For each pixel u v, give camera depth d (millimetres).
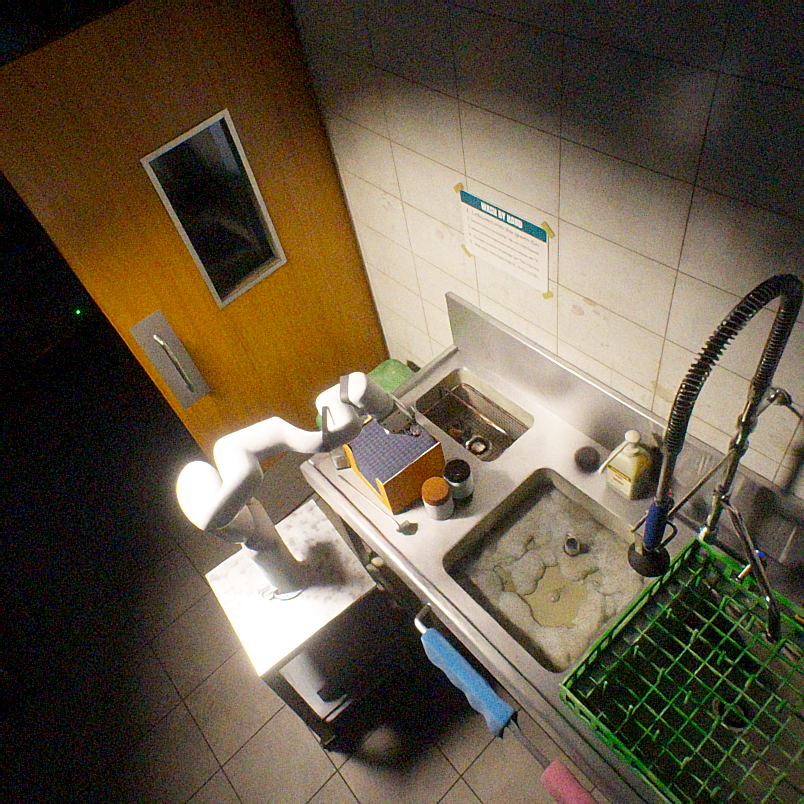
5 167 1648
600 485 1932
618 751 1510
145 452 3504
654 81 1195
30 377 3792
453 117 1655
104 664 2835
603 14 1195
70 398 3858
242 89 1943
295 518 2156
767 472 1583
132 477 3418
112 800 2518
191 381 2323
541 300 1832
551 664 1747
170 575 3029
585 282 1647
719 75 1107
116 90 1727
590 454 1964
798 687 1697
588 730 1568
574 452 2014
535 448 2047
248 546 1780
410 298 2455
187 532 3151
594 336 1751
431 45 1566
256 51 1920
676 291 1444
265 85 1984
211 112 1914
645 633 1672
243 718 2593
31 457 3631
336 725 2513
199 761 2534
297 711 2132
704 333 1458
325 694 2330
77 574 3127
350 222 2463
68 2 2761
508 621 1826
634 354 1674
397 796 2343
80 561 3167
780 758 1704
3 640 2777
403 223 2157
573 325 1791
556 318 1830
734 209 1226
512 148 1560
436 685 2529
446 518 1948
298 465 2958
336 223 2420
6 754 2697
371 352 2918
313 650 2367
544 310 1850
